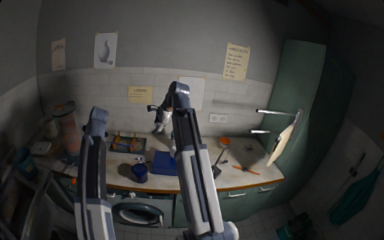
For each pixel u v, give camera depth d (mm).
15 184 391
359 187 550
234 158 1189
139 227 1242
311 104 802
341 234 520
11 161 447
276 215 1483
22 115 673
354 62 715
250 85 1238
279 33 1007
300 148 1002
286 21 944
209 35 996
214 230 295
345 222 562
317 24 929
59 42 772
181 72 1119
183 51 1039
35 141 827
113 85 1086
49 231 418
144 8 826
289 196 1516
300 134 916
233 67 1141
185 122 465
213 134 1445
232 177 998
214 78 1174
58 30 710
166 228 1282
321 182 1169
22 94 647
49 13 569
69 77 962
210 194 369
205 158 418
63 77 945
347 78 723
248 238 1221
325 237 733
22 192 453
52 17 610
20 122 643
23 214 342
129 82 1098
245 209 1206
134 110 1221
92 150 338
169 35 964
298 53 882
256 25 970
